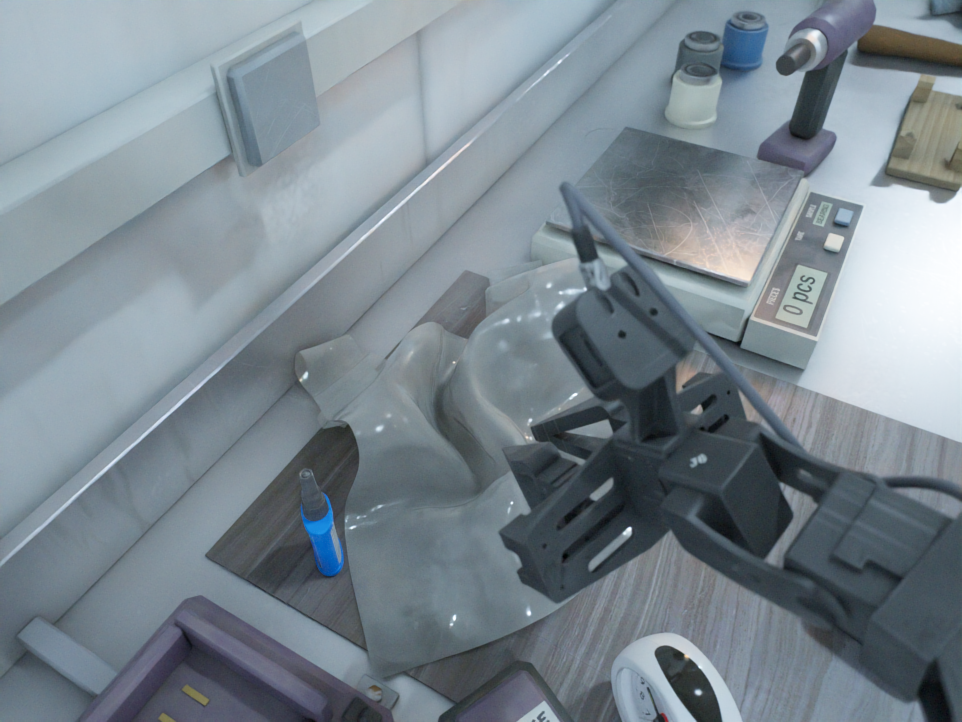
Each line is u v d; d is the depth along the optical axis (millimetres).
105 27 477
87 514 559
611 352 310
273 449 686
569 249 799
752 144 1058
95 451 590
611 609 571
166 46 521
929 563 256
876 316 804
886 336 782
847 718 514
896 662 258
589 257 313
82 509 553
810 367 752
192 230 600
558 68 1046
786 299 756
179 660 494
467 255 885
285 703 474
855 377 742
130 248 553
